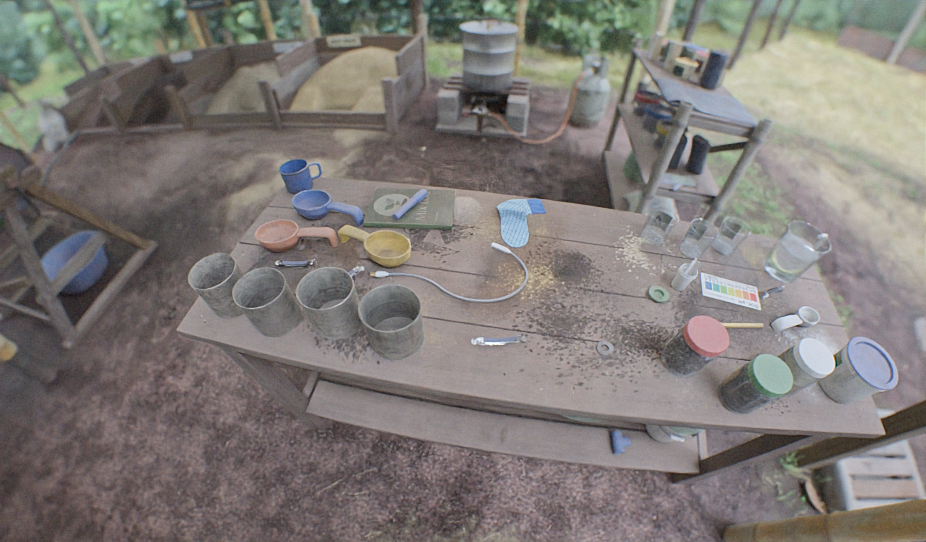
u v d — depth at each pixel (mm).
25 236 1266
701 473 1020
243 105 3192
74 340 1568
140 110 3286
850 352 545
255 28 4683
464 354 703
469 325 744
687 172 1615
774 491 1100
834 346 665
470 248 882
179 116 2970
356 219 922
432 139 2735
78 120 3439
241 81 3140
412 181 2379
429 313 765
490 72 2465
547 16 3938
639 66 3985
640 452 1089
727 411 596
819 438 644
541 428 1166
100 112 3422
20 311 1552
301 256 877
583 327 732
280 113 2871
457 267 844
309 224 952
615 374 663
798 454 1144
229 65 3352
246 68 3163
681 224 933
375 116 2764
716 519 1068
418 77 3121
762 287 785
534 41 4277
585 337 718
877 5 6736
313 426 1361
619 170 2257
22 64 5190
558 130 2825
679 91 1326
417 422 1193
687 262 843
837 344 667
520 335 708
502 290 799
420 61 3077
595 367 674
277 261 851
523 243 885
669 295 779
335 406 1230
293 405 1142
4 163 1207
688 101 1257
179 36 4742
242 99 3168
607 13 3687
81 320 1650
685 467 1041
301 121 2908
